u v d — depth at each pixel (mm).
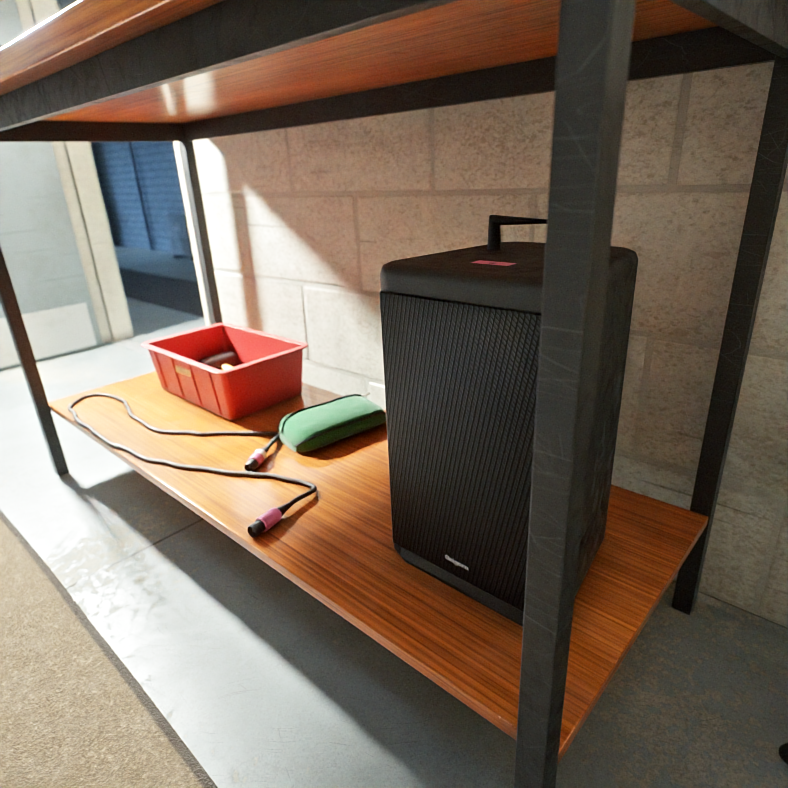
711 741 731
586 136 304
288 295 1534
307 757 736
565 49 297
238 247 1627
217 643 924
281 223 1456
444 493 678
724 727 748
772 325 782
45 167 2298
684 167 796
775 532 866
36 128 1276
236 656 897
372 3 378
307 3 416
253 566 1102
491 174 1003
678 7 576
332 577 767
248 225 1559
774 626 902
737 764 702
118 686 848
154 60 577
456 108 1010
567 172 317
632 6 291
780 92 645
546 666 452
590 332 348
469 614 692
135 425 1277
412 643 654
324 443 1111
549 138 913
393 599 722
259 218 1514
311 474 1032
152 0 485
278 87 972
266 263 1556
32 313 2380
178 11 504
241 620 969
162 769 725
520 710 491
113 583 1074
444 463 662
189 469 1066
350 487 983
